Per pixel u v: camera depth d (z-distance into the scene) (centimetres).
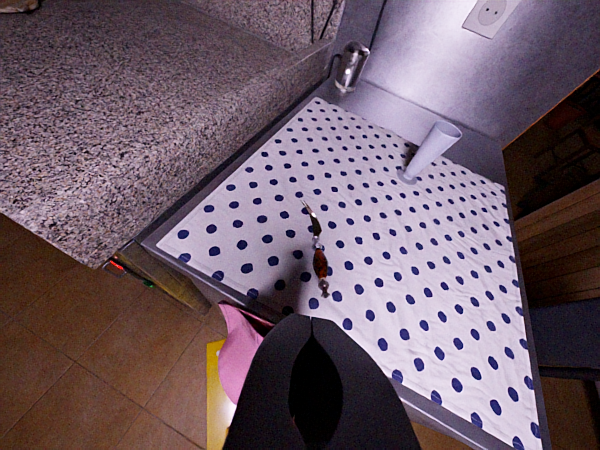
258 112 46.9
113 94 43.8
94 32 54.8
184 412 81.9
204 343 94.8
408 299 32.5
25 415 73.7
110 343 88.4
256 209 35.7
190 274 28.4
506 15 49.8
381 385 8.6
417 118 65.4
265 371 8.3
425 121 65.4
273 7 66.1
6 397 75.0
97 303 94.7
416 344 29.2
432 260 37.4
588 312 57.9
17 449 69.6
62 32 51.9
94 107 40.8
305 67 57.3
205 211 33.6
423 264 36.6
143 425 78.0
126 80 47.1
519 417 26.9
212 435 79.3
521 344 32.3
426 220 42.4
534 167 245.6
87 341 87.3
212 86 52.5
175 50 58.1
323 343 10.8
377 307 30.9
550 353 64.6
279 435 6.4
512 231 46.0
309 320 13.1
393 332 29.4
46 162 32.7
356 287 31.9
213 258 29.9
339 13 60.3
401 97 71.5
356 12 61.4
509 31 51.8
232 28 73.6
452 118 69.4
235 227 33.1
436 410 25.6
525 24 50.0
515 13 49.5
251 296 28.2
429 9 54.9
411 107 68.7
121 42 54.8
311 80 65.6
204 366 90.5
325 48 63.3
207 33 67.6
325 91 62.8
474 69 59.1
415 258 36.9
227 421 82.1
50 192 30.3
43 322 87.7
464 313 33.2
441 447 92.0
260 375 8.1
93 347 86.6
